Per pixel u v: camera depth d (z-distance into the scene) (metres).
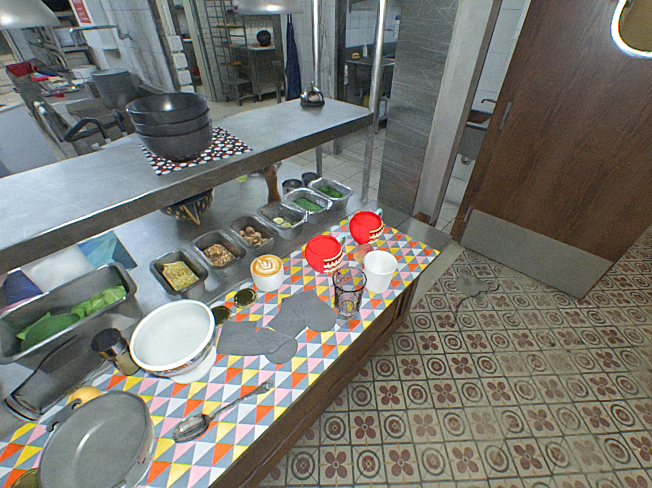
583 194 1.565
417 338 1.655
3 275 0.760
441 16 0.677
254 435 0.510
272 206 0.993
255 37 5.544
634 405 1.359
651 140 1.284
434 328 1.705
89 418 0.501
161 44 1.890
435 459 1.209
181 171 0.574
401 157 0.948
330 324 0.682
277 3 0.600
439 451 1.231
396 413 1.350
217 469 0.471
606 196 1.499
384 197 1.084
